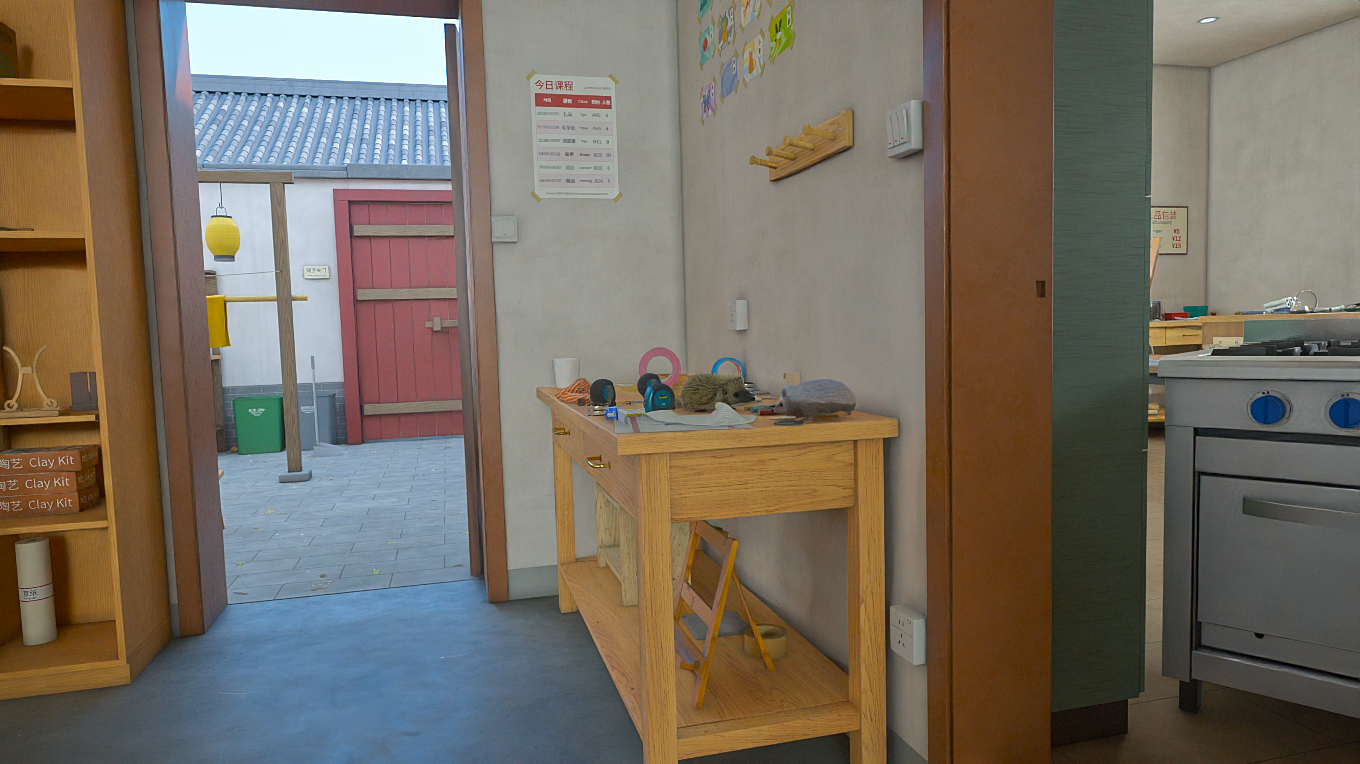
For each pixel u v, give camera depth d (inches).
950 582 59.35
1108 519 73.49
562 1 114.68
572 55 115.49
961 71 56.67
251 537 159.18
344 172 284.97
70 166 100.58
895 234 64.37
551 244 116.39
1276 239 249.61
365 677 92.80
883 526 66.21
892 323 65.43
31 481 93.76
